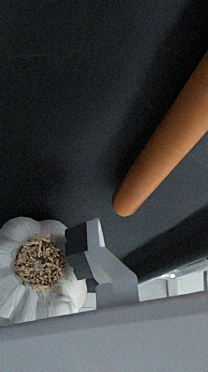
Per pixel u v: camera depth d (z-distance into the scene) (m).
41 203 0.100
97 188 0.091
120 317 0.055
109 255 0.073
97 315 0.058
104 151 0.074
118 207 0.087
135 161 0.072
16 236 0.093
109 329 0.055
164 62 0.050
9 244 0.092
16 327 0.068
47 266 0.090
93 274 0.090
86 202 0.100
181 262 0.137
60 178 0.085
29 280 0.091
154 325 0.051
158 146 0.061
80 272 0.091
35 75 0.052
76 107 0.059
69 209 0.105
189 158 0.078
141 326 0.052
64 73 0.052
